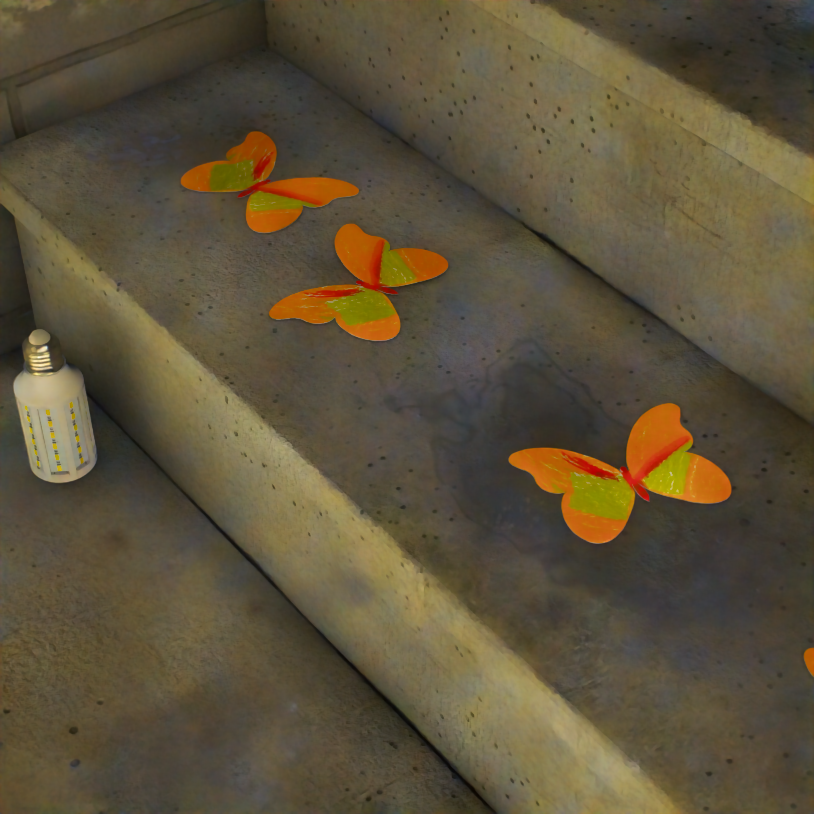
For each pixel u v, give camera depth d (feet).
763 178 3.116
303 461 3.236
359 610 3.482
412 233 3.777
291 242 3.757
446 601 2.972
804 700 2.783
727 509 3.116
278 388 3.386
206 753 3.456
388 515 3.114
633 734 2.735
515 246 3.736
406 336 3.505
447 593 2.975
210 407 3.675
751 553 3.033
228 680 3.598
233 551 3.881
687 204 3.323
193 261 3.708
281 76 4.293
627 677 2.823
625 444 3.251
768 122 2.987
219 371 3.427
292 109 4.174
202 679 3.601
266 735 3.488
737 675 2.824
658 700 2.786
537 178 3.697
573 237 3.682
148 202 3.879
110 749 3.466
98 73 4.150
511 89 3.635
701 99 3.067
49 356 3.842
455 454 3.235
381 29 3.950
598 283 3.633
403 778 3.404
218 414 3.654
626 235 3.525
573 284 3.631
